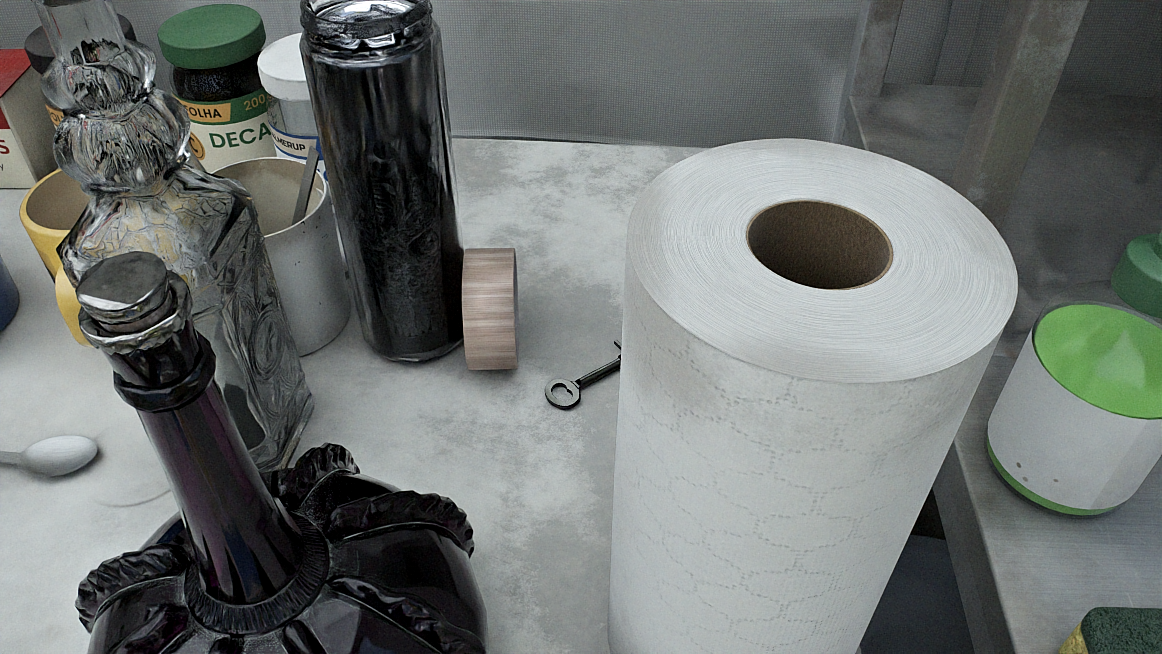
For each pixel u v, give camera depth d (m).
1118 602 0.361
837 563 0.277
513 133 0.828
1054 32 0.365
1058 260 0.523
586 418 0.510
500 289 0.490
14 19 0.726
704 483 0.264
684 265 0.251
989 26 0.710
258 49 0.620
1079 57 0.724
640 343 0.260
